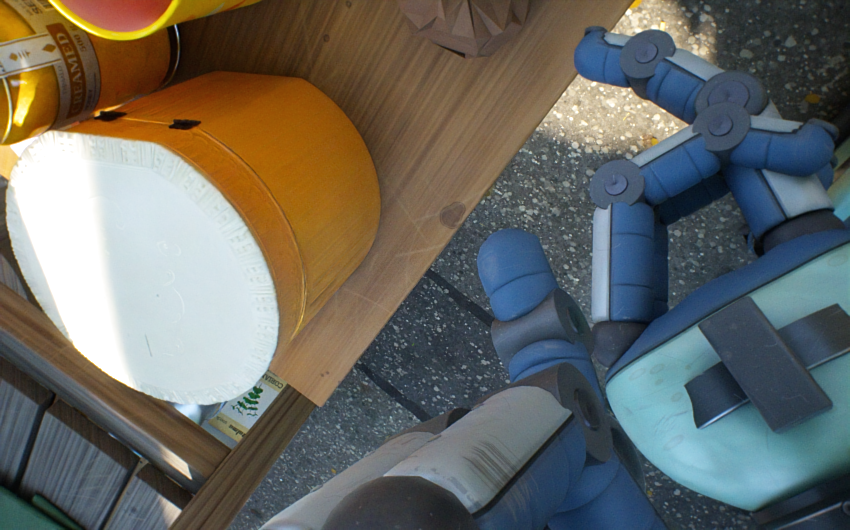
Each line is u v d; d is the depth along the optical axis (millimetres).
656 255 234
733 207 1125
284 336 325
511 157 361
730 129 206
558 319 158
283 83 370
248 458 562
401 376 1562
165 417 554
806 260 187
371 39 356
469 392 1513
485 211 1283
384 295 435
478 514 76
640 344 203
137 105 334
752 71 1022
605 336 211
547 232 1260
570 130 1155
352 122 383
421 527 69
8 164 497
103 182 296
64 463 570
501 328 167
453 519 72
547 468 92
